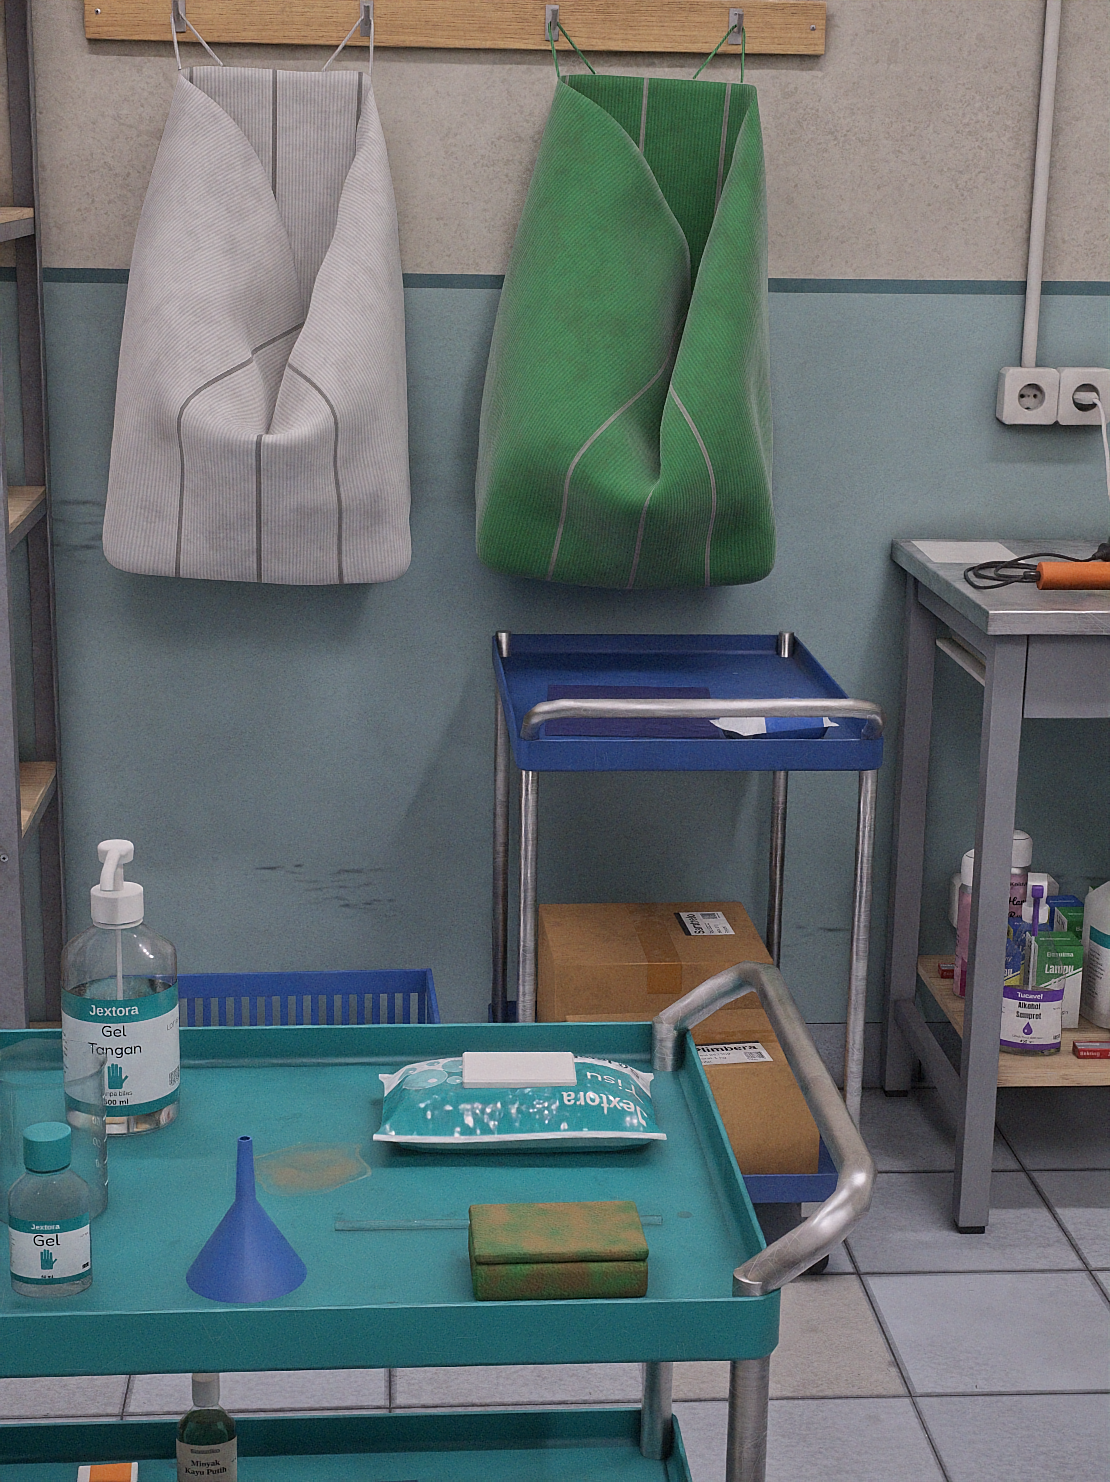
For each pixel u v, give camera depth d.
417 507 3.321
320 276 3.024
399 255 3.120
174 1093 1.553
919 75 3.225
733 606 3.391
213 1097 1.604
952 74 3.228
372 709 3.389
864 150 3.244
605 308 3.043
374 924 3.470
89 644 3.335
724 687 3.139
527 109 3.197
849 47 3.209
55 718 3.318
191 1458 1.645
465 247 3.236
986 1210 3.084
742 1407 1.299
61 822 3.369
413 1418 1.742
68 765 3.376
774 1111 2.926
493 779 3.428
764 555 3.130
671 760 2.744
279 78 3.126
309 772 3.405
